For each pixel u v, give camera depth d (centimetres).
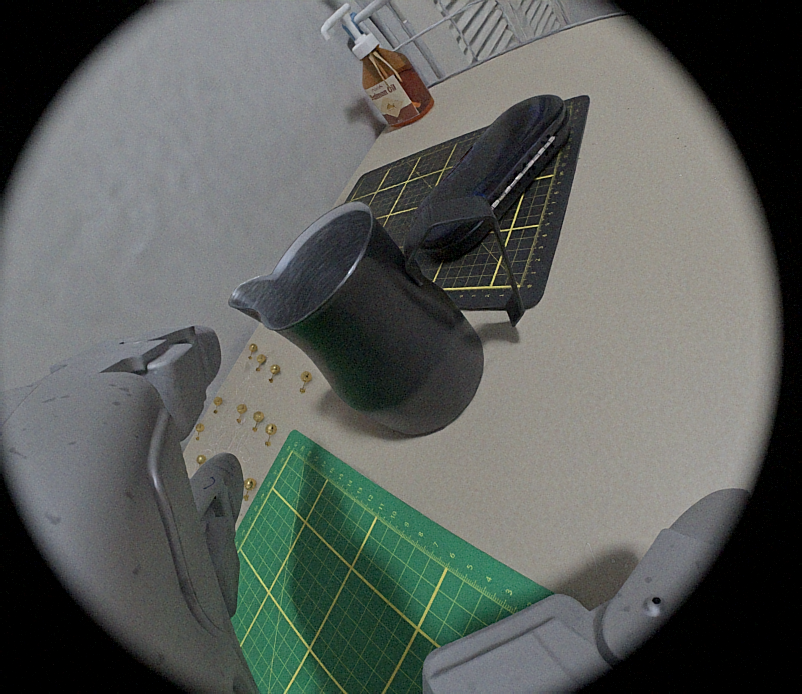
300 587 19.5
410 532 17.4
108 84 30.8
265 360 37.9
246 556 23.6
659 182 18.9
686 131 19.1
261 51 41.4
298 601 19.1
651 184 19.2
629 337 16.0
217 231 41.0
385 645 15.0
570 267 20.1
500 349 20.3
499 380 19.3
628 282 17.3
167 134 35.8
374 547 18.2
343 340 14.7
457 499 17.2
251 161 42.7
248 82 41.0
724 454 11.2
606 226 19.9
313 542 20.8
